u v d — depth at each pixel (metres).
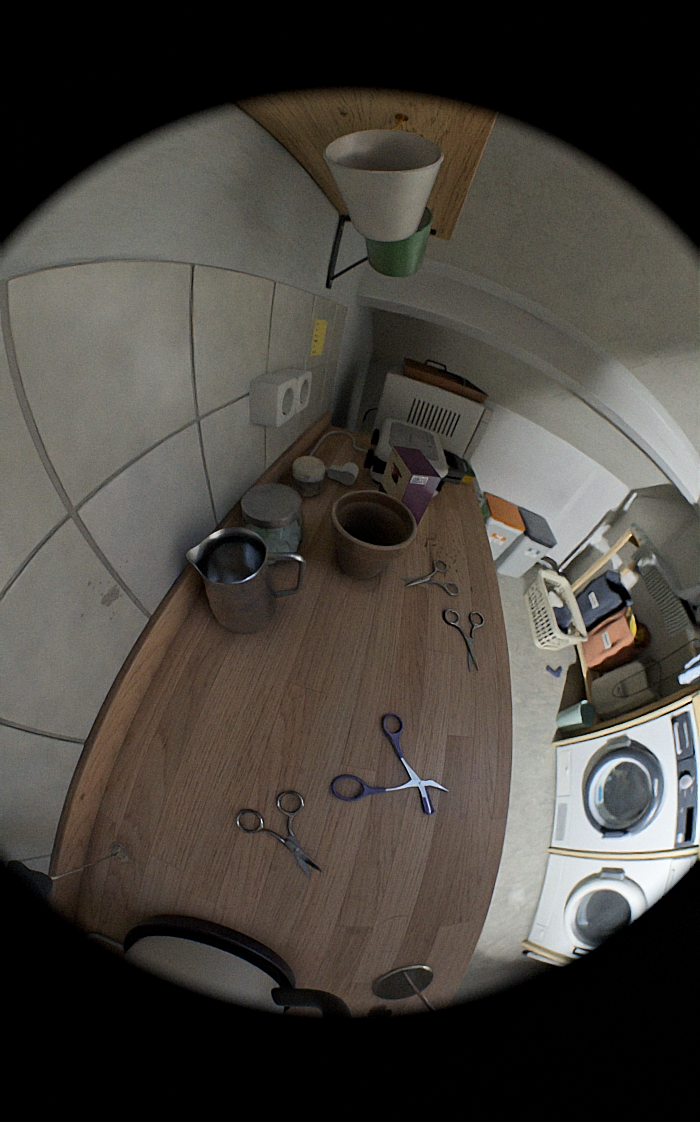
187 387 0.177
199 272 0.111
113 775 0.136
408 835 0.163
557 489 1.462
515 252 0.267
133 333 0.098
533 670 1.261
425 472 0.353
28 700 0.070
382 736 0.238
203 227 0.083
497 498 1.604
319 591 0.350
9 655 0.062
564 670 1.278
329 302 0.368
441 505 0.552
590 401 0.542
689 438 0.381
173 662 0.243
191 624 0.279
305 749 0.217
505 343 0.518
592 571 1.320
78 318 0.055
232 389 0.243
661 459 0.503
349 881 0.122
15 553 0.069
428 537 0.469
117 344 0.091
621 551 1.330
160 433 0.170
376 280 0.494
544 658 1.327
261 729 0.222
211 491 0.283
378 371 1.278
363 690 0.271
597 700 0.947
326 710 0.249
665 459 0.491
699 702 0.255
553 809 0.672
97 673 0.146
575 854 0.356
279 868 0.124
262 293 0.196
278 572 0.357
